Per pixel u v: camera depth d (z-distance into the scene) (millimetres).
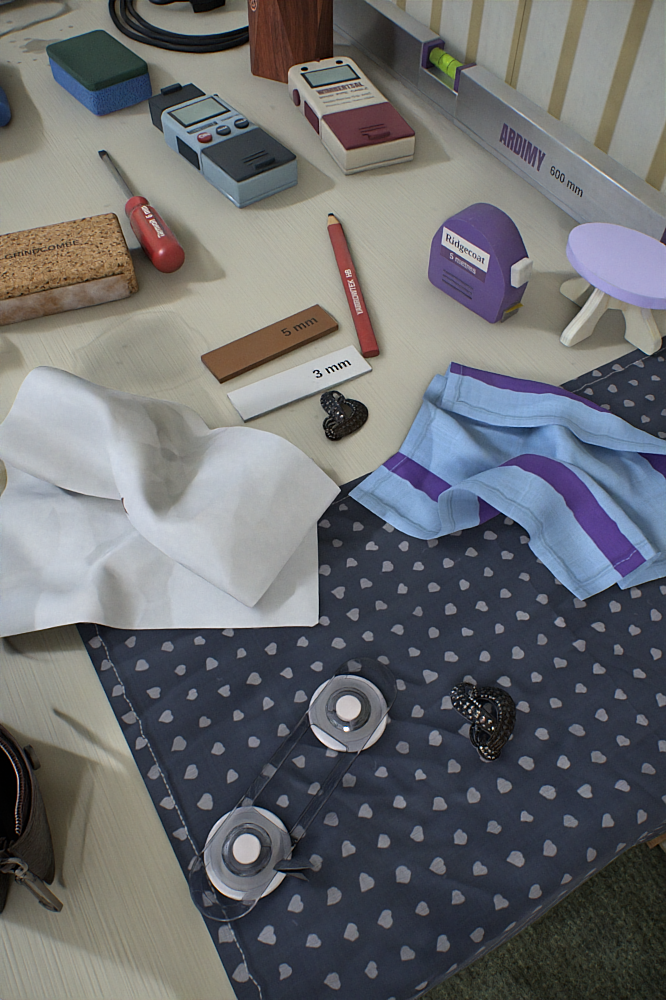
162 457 465
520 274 551
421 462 510
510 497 456
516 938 1062
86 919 359
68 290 581
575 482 466
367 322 581
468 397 528
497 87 693
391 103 775
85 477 472
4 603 440
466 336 583
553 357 571
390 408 541
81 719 413
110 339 580
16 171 705
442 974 354
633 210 607
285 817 384
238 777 395
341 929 355
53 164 712
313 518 464
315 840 378
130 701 418
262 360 562
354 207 676
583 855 374
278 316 595
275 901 363
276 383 551
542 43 709
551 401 523
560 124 659
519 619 446
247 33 847
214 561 438
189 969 348
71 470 468
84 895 365
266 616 446
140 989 343
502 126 694
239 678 426
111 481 478
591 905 1085
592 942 1059
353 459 515
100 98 746
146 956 351
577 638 440
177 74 807
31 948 352
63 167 709
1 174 702
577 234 565
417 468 507
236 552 441
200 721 412
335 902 362
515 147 690
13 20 876
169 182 696
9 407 541
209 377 558
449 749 404
